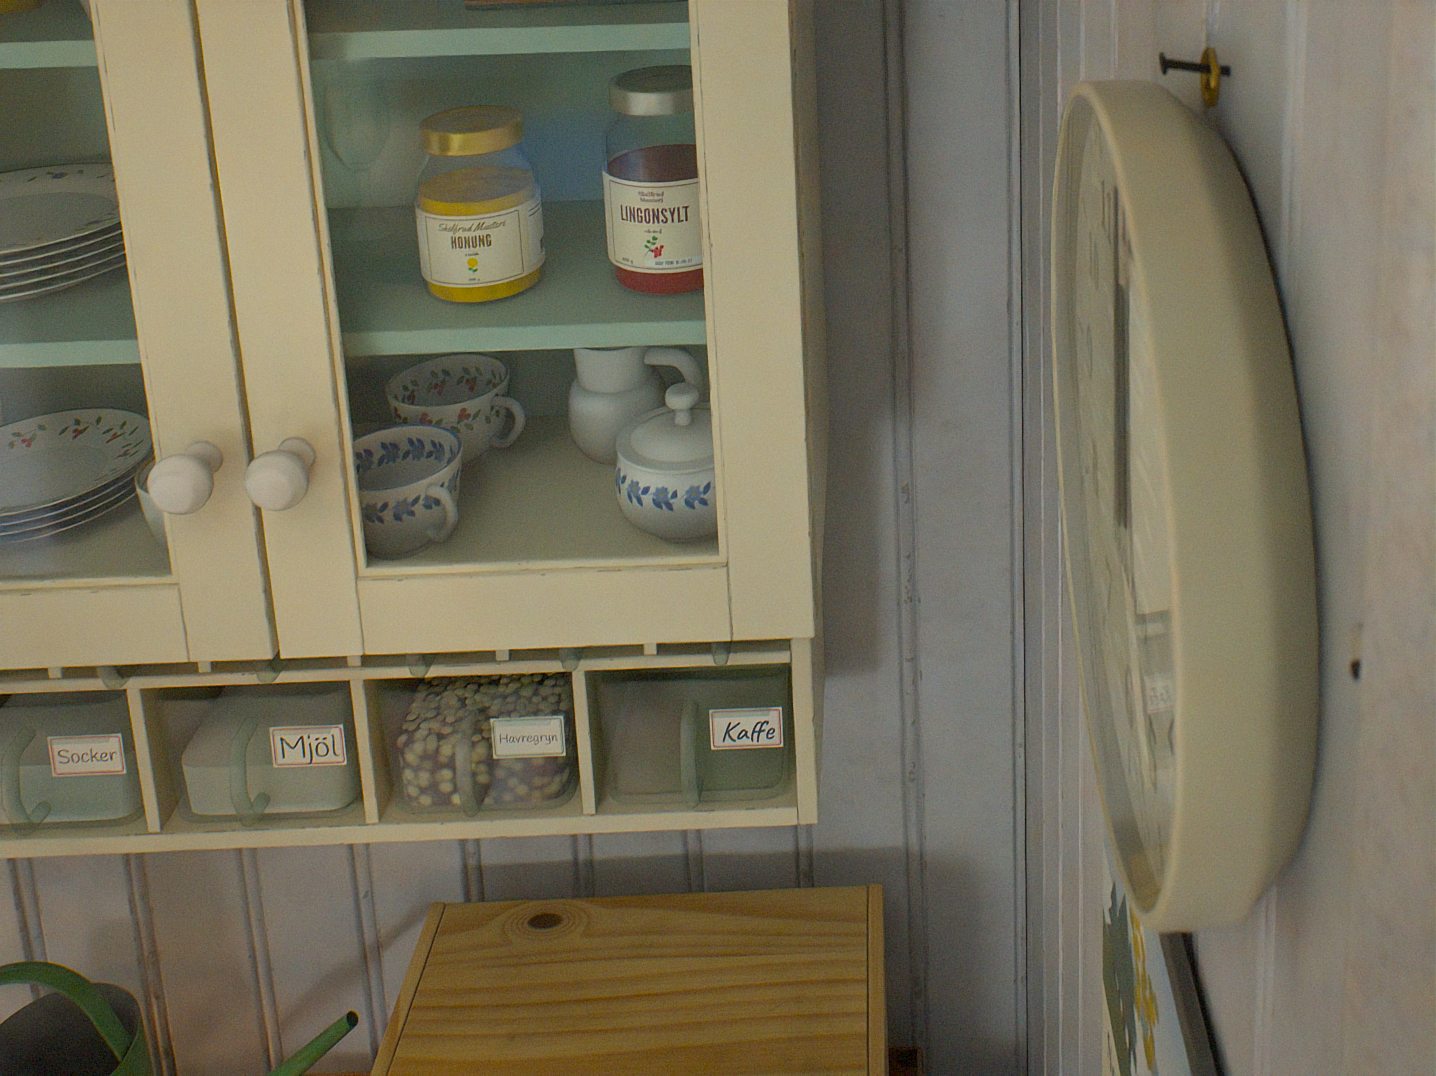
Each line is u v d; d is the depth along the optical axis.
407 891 1.165
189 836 0.972
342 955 1.175
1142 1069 0.572
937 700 1.143
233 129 0.766
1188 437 0.337
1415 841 0.243
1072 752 0.844
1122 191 0.379
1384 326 0.243
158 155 0.768
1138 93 0.424
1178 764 0.334
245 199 0.774
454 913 1.112
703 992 1.039
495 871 1.163
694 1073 0.978
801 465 0.816
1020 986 1.204
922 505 1.107
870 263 1.065
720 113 0.772
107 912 1.162
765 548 0.826
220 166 0.770
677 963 1.063
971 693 1.142
